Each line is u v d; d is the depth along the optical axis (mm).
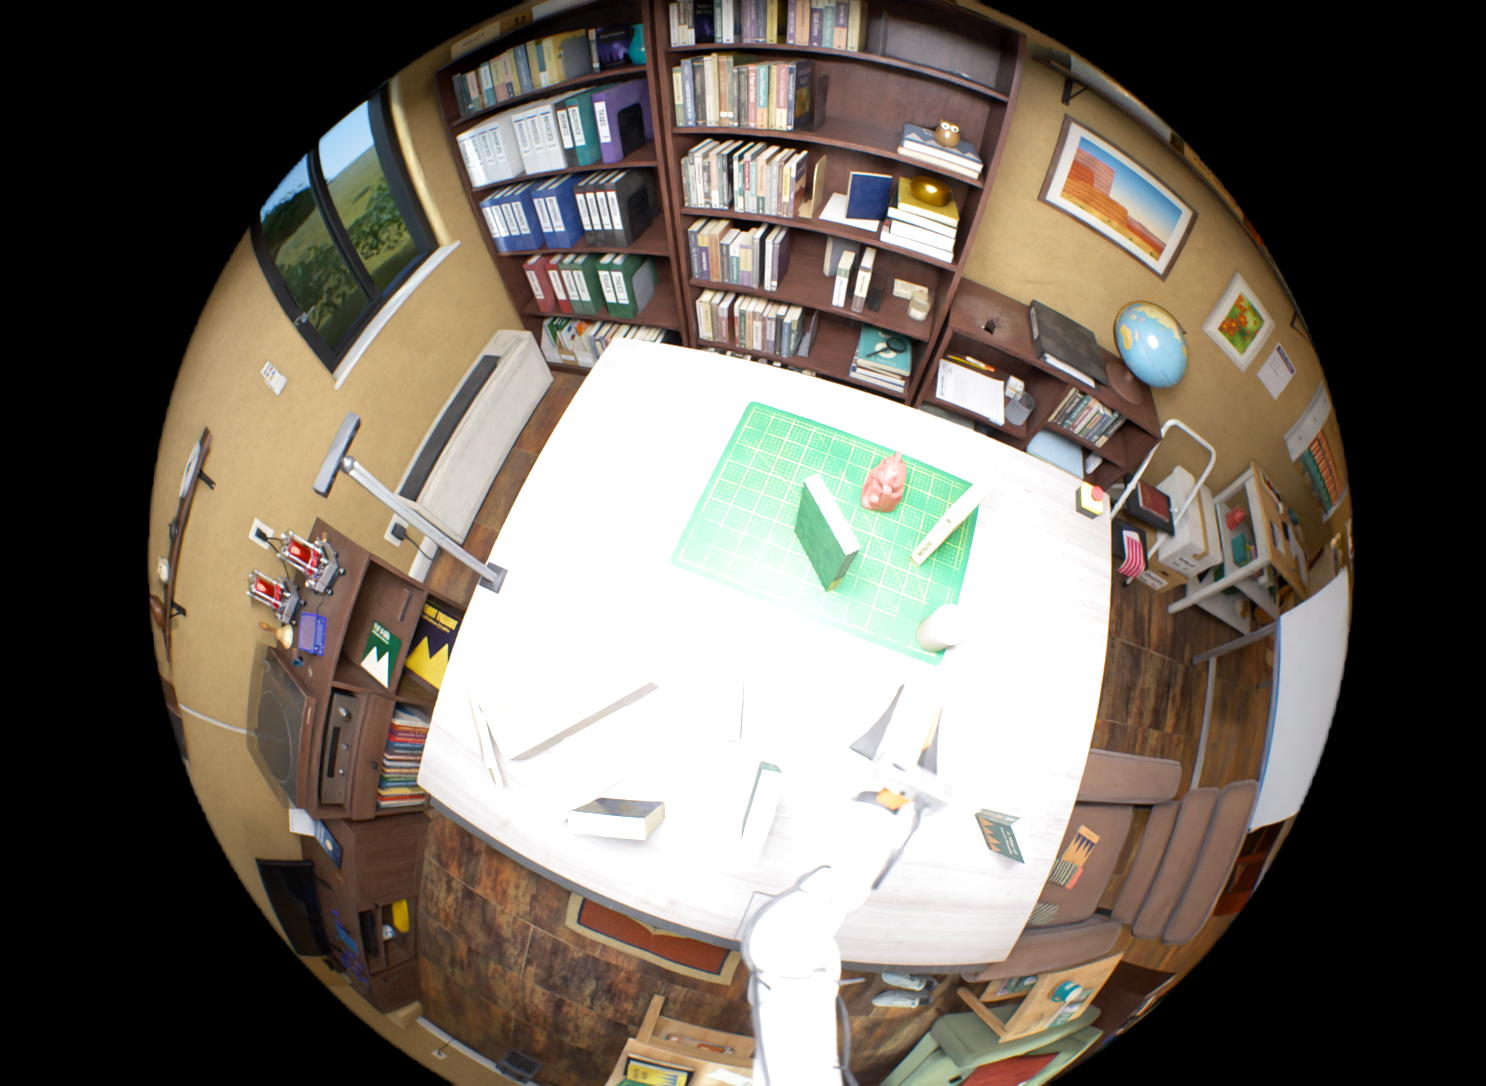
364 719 1045
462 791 812
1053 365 1177
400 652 1249
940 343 1312
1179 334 803
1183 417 1255
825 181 1131
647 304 1720
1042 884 724
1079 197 755
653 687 874
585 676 851
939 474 1063
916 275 1387
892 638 937
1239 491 1293
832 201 1140
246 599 752
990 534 1015
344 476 1188
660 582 979
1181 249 621
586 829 637
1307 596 825
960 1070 648
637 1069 696
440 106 549
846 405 1127
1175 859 703
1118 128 367
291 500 935
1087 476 1618
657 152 903
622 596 968
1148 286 883
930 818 810
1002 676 906
